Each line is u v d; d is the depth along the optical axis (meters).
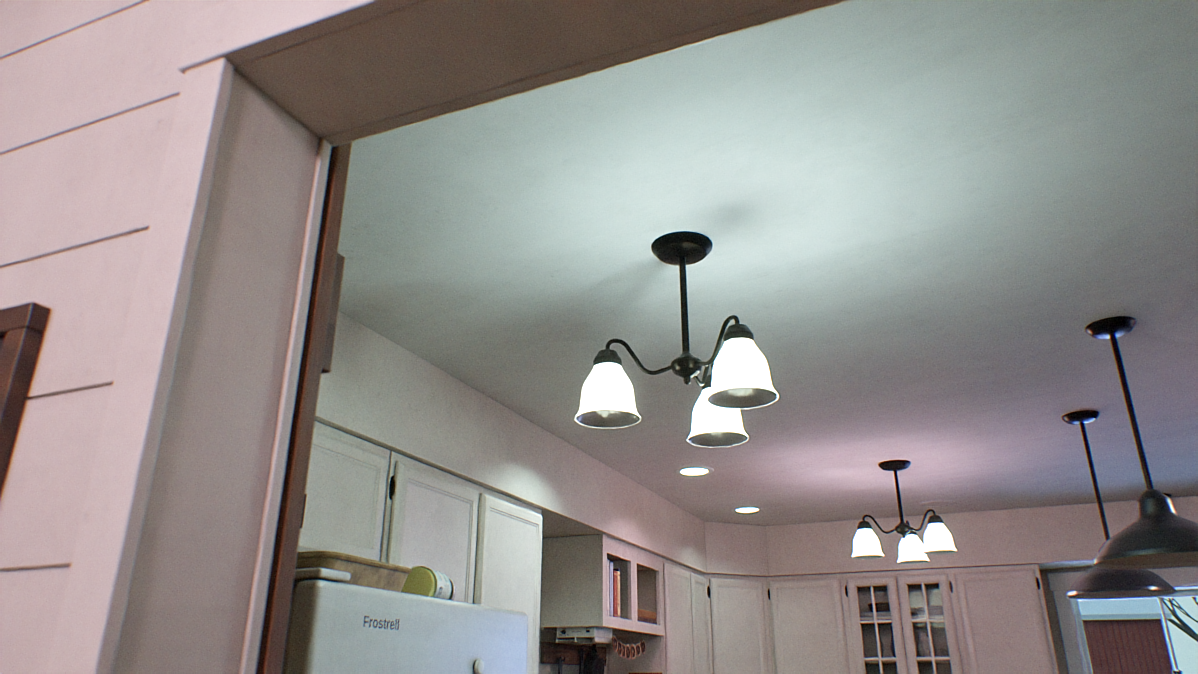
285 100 0.829
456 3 0.712
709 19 0.729
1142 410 3.095
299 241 0.834
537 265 2.027
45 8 0.971
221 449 0.707
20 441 0.714
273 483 0.749
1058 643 4.768
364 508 2.256
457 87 0.811
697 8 0.717
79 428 0.690
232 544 0.702
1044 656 4.496
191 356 0.692
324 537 2.093
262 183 0.798
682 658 4.442
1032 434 3.389
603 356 1.798
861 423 3.246
